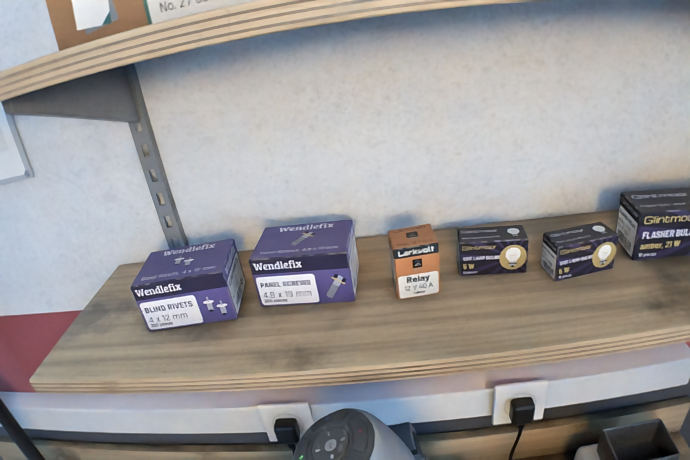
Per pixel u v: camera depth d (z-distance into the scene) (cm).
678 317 36.2
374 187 55.8
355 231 58.8
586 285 42.4
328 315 44.6
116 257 62.0
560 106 50.1
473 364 37.4
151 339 45.0
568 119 50.7
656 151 51.9
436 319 41.7
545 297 41.9
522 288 43.7
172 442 81.9
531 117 50.9
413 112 51.2
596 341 36.0
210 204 57.6
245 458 79.5
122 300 52.4
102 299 53.3
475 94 49.9
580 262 43.0
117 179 56.2
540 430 73.6
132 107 49.6
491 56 47.8
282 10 25.0
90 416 73.0
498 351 36.9
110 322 48.6
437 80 49.4
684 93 48.2
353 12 24.9
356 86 50.1
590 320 38.1
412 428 47.4
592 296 40.9
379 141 53.0
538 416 67.2
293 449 69.9
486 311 41.6
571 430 73.7
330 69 49.2
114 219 59.1
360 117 51.7
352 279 45.4
